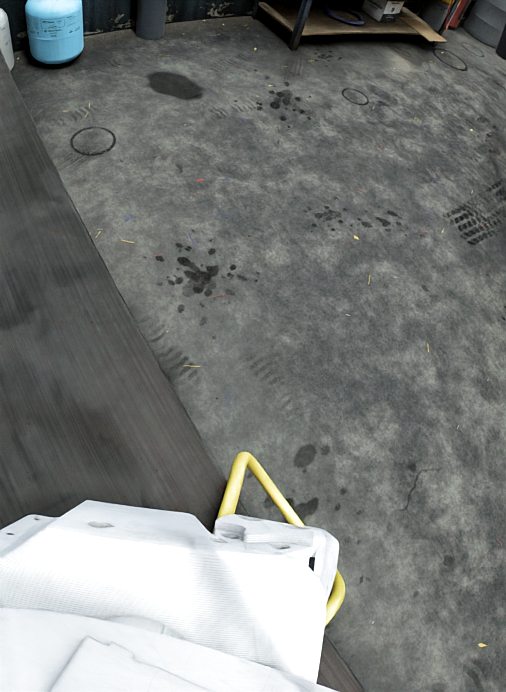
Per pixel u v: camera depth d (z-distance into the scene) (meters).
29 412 0.197
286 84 1.922
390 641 0.970
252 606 0.063
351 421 1.224
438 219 1.702
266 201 1.531
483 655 0.984
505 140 2.191
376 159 1.790
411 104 2.101
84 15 1.729
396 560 1.070
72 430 0.198
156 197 1.438
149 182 1.462
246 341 1.267
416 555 1.086
